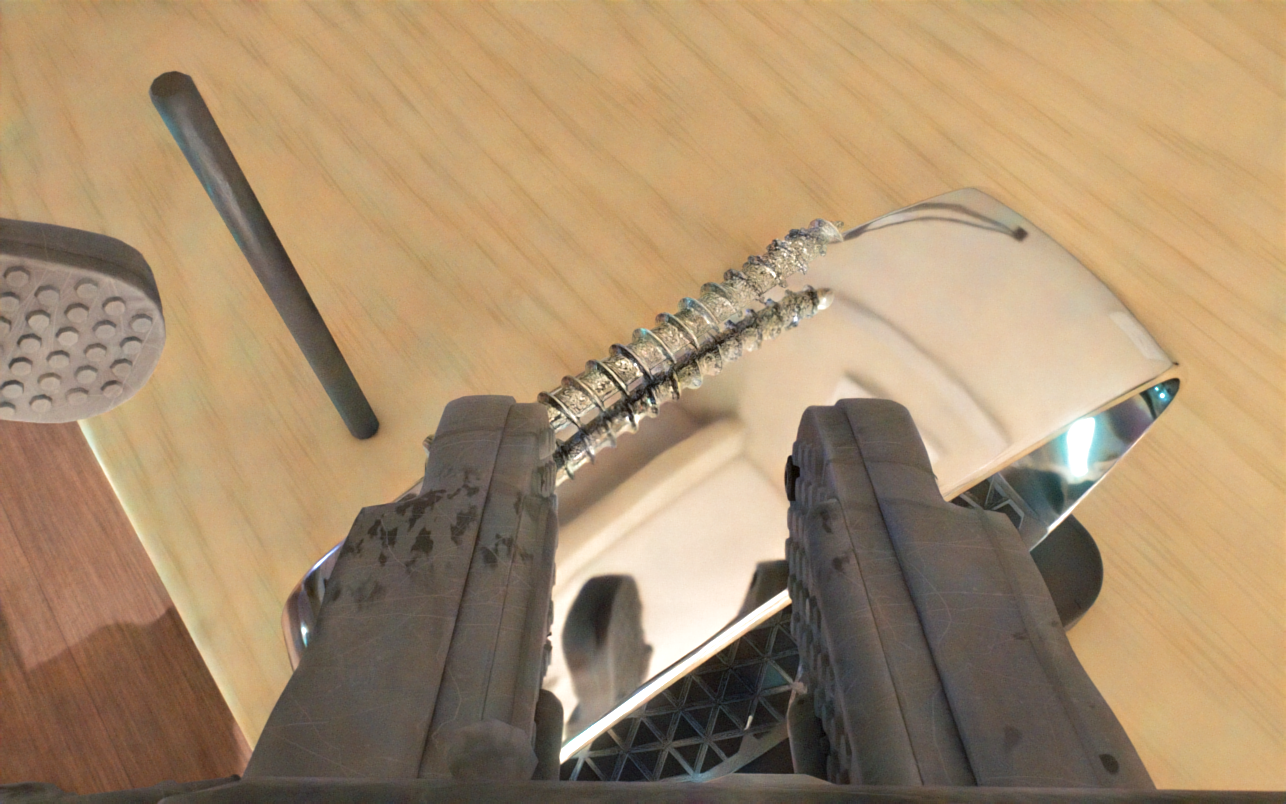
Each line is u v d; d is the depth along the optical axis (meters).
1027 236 0.183
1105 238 0.289
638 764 0.216
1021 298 0.172
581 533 0.153
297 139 0.330
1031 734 0.069
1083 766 0.067
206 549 0.263
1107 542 0.247
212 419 0.282
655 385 0.163
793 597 0.119
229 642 0.251
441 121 0.329
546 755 0.100
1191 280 0.281
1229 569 0.242
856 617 0.082
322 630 0.080
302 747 0.069
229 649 0.250
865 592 0.084
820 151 0.312
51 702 1.186
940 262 0.175
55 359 0.150
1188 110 0.309
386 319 0.294
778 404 0.159
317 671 0.075
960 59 0.326
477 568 0.087
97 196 0.324
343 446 0.275
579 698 0.145
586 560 0.151
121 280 0.147
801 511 0.119
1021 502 0.220
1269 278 0.279
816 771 0.098
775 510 0.151
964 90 0.320
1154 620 0.238
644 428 0.159
